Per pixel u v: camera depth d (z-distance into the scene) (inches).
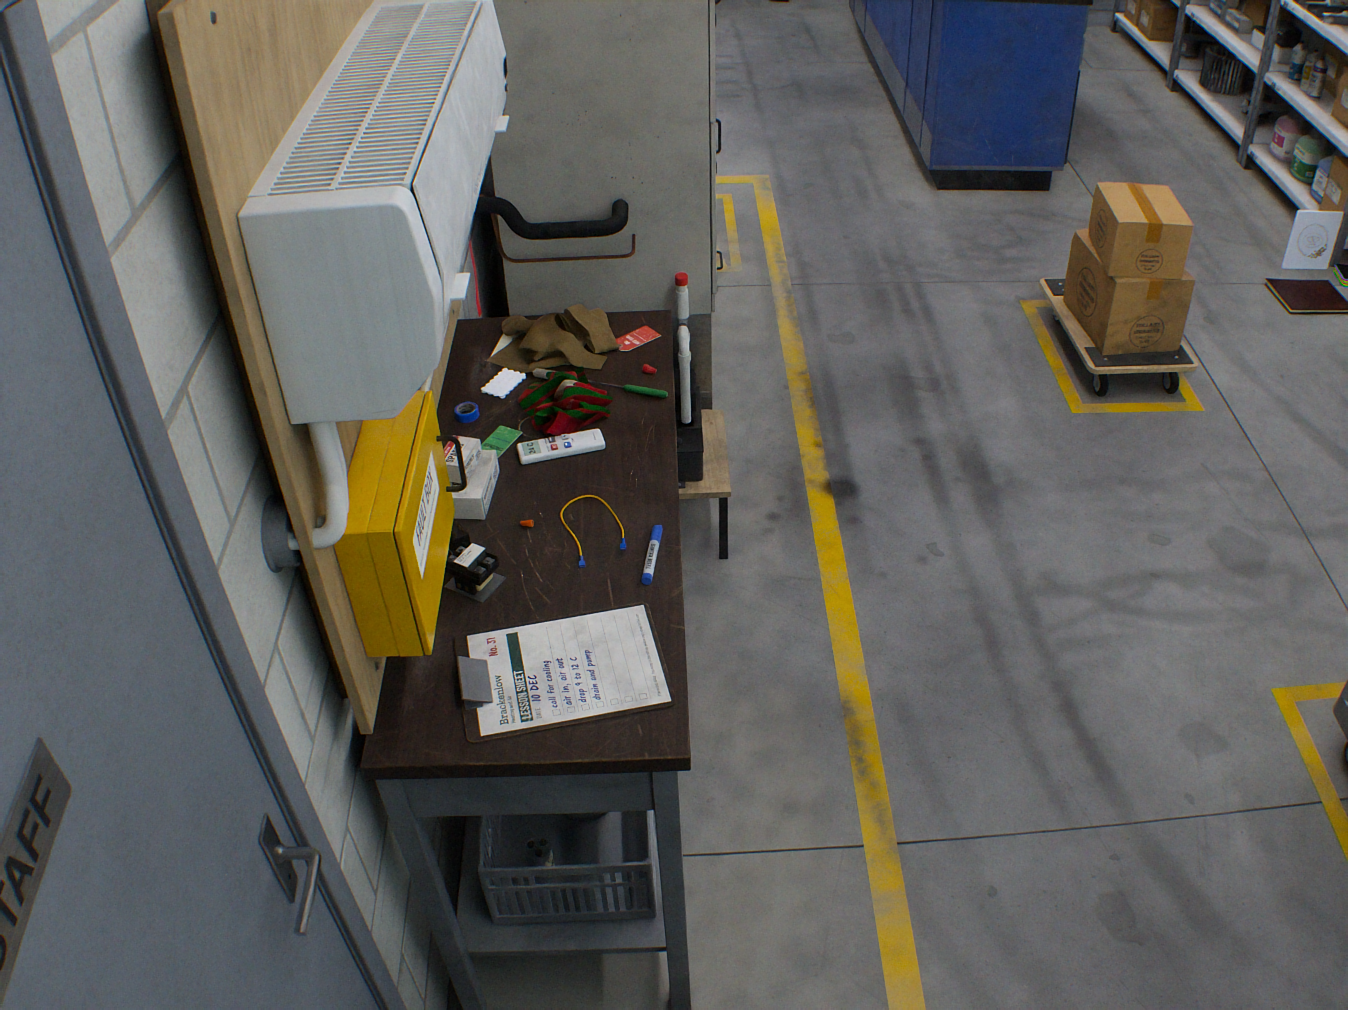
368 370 52.38
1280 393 156.21
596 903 86.88
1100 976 93.41
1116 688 117.11
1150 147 218.04
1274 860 101.16
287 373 52.14
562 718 70.17
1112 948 95.34
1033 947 95.73
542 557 80.84
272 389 51.62
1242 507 138.05
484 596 77.94
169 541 46.09
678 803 72.00
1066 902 98.91
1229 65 233.05
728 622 124.30
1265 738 111.79
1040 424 150.06
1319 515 136.99
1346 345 166.10
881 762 110.68
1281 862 100.96
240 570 52.92
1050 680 118.05
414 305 50.34
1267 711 114.36
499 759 68.07
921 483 141.16
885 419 150.61
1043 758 110.73
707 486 125.29
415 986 81.66
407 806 70.93
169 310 45.32
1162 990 92.12
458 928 83.25
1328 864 100.50
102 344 39.85
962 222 191.52
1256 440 148.08
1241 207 199.70
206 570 48.69
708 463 128.15
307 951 60.12
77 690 37.61
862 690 117.32
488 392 95.02
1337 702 106.54
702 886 100.73
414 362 52.28
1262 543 133.23
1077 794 107.50
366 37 63.90
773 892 100.27
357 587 62.81
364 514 61.34
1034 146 195.56
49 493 36.29
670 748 68.79
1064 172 207.60
